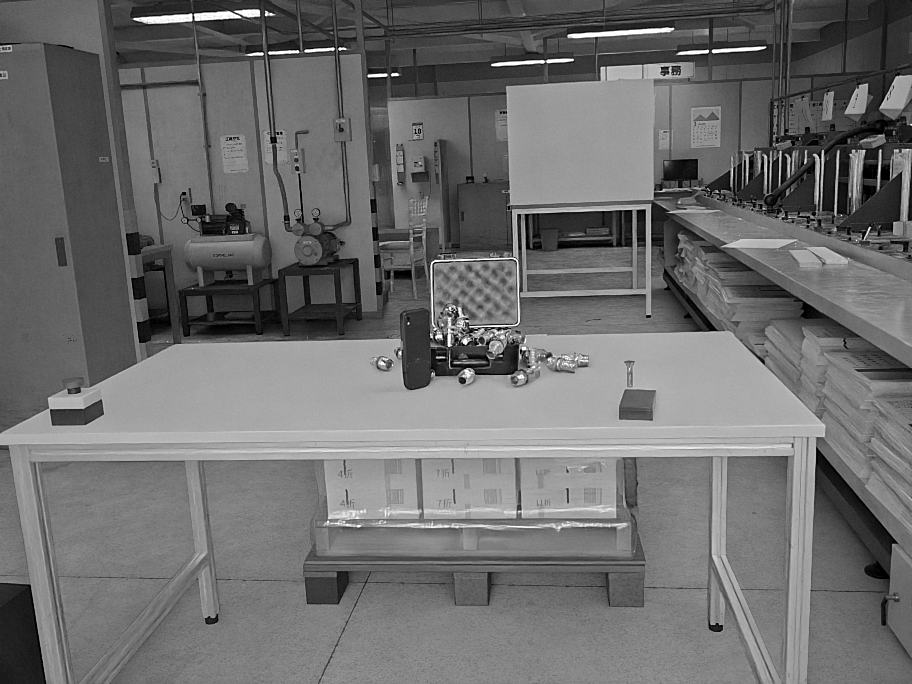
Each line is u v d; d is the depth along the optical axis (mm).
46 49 3638
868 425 2402
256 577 2675
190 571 2256
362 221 6853
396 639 2291
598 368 1829
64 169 3751
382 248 7913
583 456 1461
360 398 1683
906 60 10398
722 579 2085
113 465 3766
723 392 1607
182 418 1604
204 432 1515
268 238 6977
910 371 2460
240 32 10513
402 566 2438
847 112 5300
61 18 4040
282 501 3272
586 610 2392
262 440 1506
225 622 2418
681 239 6067
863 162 4609
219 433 1512
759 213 5136
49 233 3795
